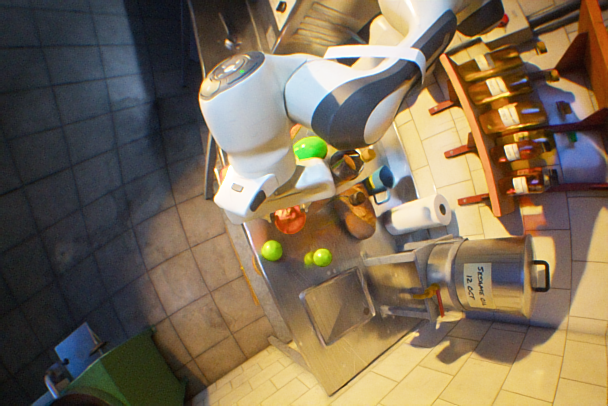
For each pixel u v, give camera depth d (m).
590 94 0.186
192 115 0.647
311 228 0.597
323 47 0.343
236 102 0.100
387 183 0.688
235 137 0.138
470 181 0.610
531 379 0.521
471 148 0.526
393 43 0.271
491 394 0.534
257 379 1.002
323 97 0.136
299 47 0.311
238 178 0.211
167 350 0.911
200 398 0.990
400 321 0.918
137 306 0.755
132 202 0.598
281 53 0.312
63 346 0.252
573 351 0.534
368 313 0.787
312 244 0.609
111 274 0.602
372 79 0.125
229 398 0.908
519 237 0.442
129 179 0.533
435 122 0.546
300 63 0.112
